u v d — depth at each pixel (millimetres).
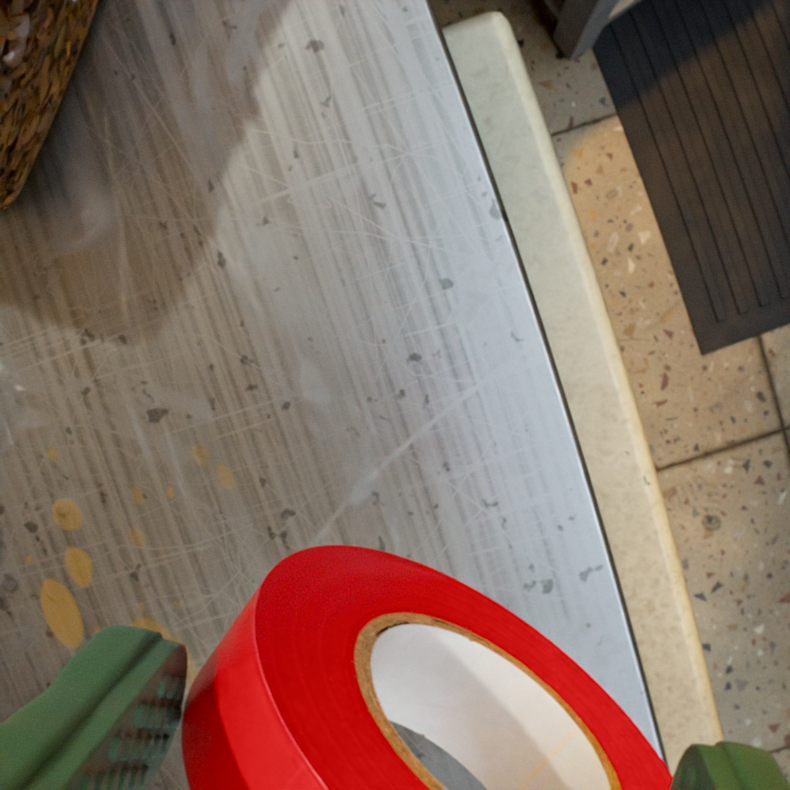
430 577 157
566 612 248
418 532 253
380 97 240
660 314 1087
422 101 238
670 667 281
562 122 1079
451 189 240
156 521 267
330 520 257
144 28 249
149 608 271
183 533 266
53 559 274
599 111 1069
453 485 250
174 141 251
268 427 257
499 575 251
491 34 267
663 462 1108
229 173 250
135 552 269
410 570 156
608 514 278
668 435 1103
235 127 248
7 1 199
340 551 148
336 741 108
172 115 251
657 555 277
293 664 116
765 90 1024
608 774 132
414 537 254
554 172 270
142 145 253
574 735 140
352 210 245
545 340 241
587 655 249
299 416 255
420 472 251
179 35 247
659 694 282
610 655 248
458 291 243
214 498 262
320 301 250
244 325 255
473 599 159
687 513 1110
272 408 256
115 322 261
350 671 122
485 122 270
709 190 1055
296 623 125
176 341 259
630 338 1097
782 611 1102
